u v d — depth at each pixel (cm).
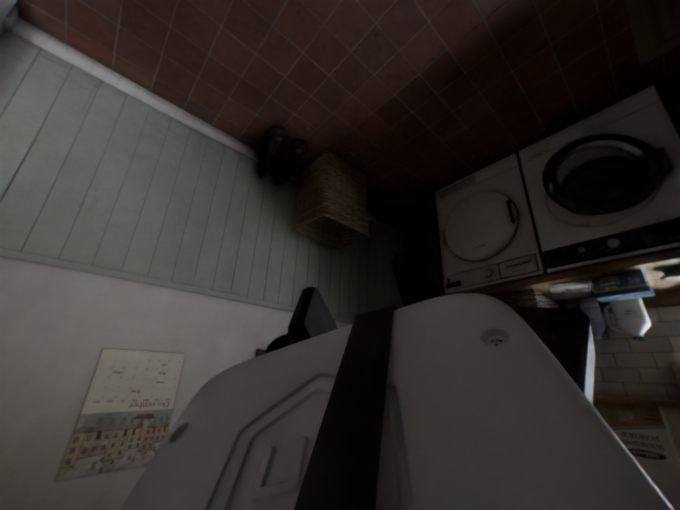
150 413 123.1
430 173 211.6
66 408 108.3
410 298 12.2
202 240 155.8
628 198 131.3
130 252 132.5
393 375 6.3
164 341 133.1
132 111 148.7
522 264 166.6
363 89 151.7
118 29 130.1
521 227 172.8
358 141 184.9
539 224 165.9
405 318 7.9
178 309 140.2
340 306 210.6
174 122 161.9
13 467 98.0
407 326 7.6
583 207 137.5
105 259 125.9
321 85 150.5
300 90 153.0
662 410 153.5
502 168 192.0
